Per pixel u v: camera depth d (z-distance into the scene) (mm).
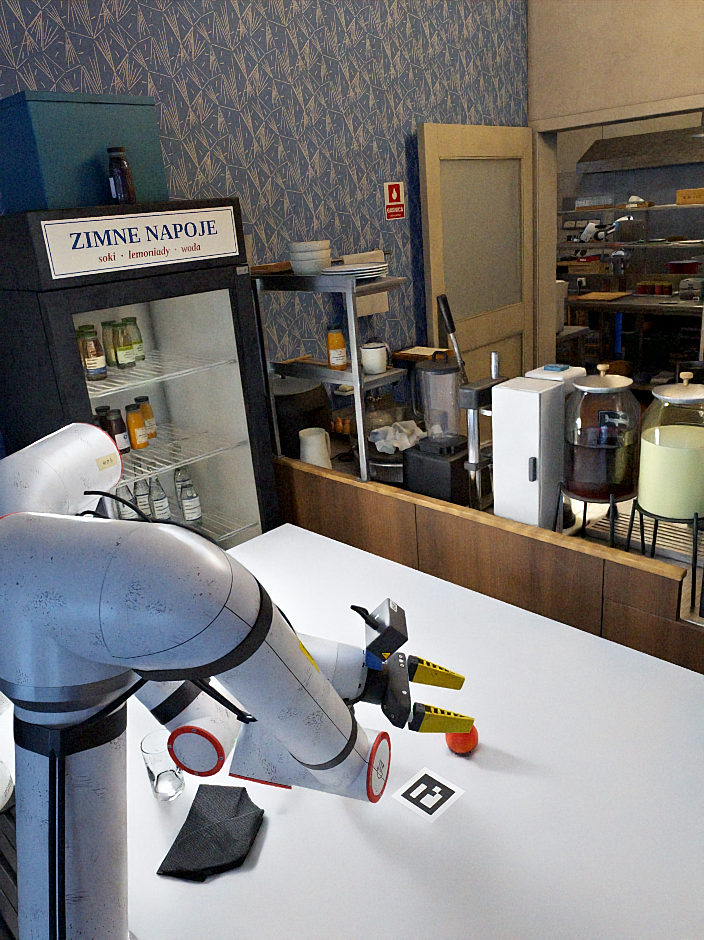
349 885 996
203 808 1137
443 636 1553
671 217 8264
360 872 1015
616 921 912
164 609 521
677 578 1479
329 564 1916
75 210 1696
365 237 3188
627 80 3432
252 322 2109
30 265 1686
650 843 1017
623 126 8353
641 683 1349
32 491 909
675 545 1795
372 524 2145
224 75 2565
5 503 890
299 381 2695
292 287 2124
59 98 1729
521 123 3816
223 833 1081
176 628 523
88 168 1812
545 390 1690
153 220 1836
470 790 1140
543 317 4197
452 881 988
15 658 559
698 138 7293
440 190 3313
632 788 1114
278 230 2856
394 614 905
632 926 904
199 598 529
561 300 4599
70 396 1772
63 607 538
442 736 1262
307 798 1153
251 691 597
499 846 1036
